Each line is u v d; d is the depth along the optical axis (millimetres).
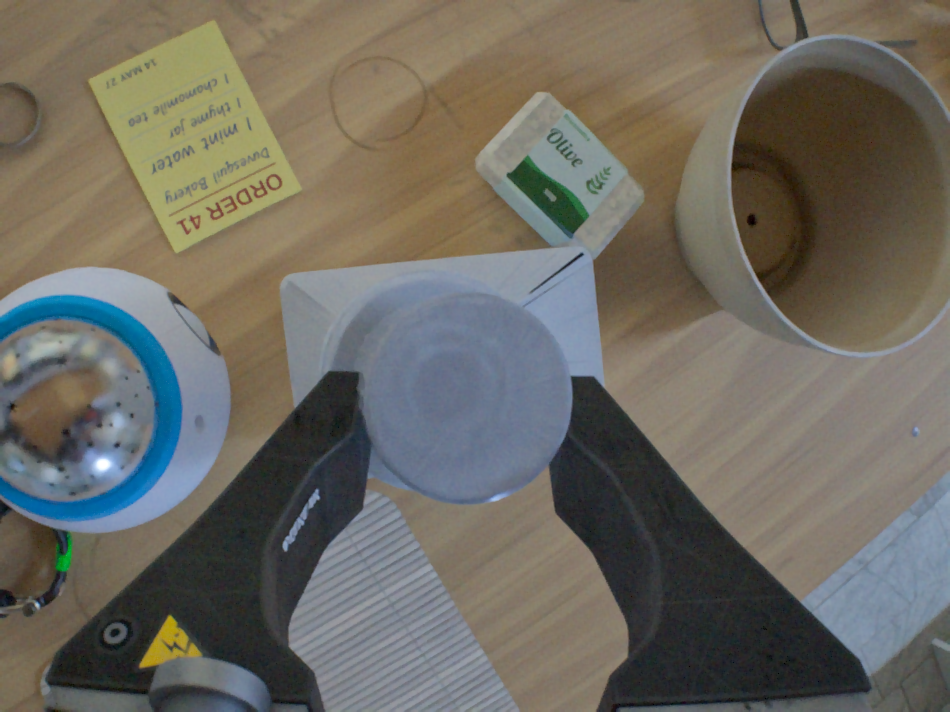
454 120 374
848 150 381
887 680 1445
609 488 133
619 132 395
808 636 102
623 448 137
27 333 237
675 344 408
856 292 380
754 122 383
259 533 117
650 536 119
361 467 148
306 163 358
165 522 348
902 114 342
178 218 343
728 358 416
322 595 365
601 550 141
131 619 101
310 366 223
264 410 358
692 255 350
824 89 356
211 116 344
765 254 401
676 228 399
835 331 362
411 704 378
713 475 417
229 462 355
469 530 384
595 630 404
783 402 426
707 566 114
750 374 420
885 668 1441
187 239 344
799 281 405
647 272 402
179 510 350
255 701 86
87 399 233
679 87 403
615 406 148
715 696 95
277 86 353
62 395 228
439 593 379
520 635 394
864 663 1426
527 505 391
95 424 234
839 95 356
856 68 331
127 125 335
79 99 331
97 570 341
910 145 351
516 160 351
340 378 153
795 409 429
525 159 352
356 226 365
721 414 417
